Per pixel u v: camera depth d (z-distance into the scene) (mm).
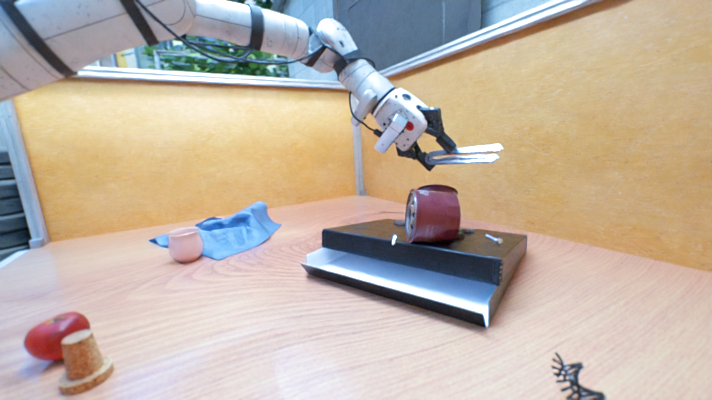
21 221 3509
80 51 379
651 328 408
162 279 658
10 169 3745
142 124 1091
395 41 1429
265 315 493
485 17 1078
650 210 611
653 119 588
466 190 1004
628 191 637
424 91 1104
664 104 572
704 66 523
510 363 359
